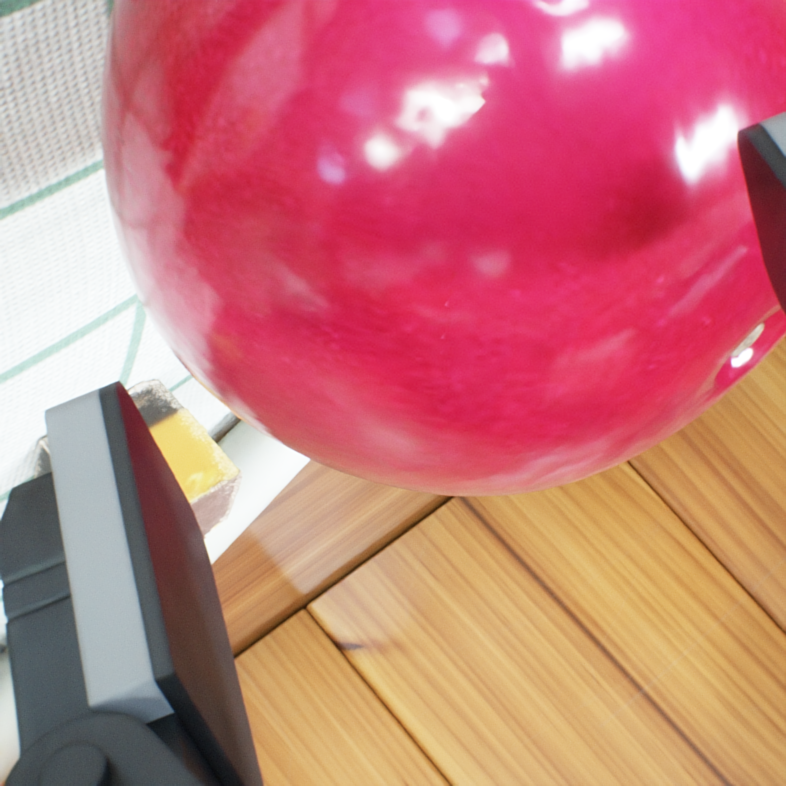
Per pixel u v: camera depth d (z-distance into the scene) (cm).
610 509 59.2
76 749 13.3
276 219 18.6
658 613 57.8
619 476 59.6
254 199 18.7
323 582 57.4
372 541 57.5
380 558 58.2
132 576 14.7
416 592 57.8
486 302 18.5
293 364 19.7
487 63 17.8
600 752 56.0
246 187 18.7
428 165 18.0
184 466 36.7
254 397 20.7
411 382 19.3
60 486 15.7
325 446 20.9
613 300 18.7
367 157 18.1
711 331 19.7
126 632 14.3
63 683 14.7
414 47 17.8
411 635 57.2
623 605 57.9
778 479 59.8
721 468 59.9
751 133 16.2
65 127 28.9
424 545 58.4
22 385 34.1
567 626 57.5
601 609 57.8
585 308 18.7
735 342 20.3
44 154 29.1
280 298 19.1
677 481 59.7
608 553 58.6
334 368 19.5
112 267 33.2
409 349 19.0
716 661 57.3
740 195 18.7
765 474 59.9
